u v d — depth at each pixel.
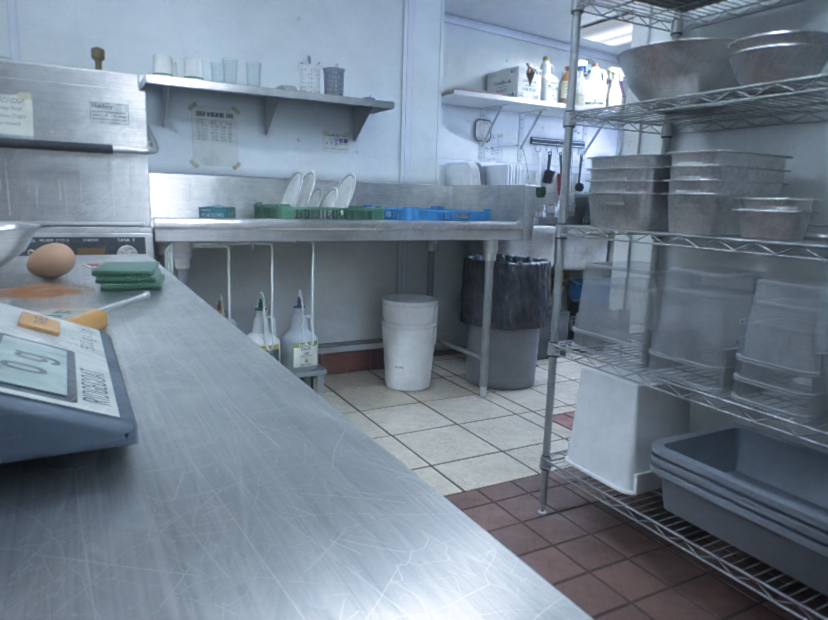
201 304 0.665
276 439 0.306
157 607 0.180
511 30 4.140
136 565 0.200
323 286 3.538
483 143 4.163
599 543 1.920
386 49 3.482
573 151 4.568
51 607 0.179
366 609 0.182
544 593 0.192
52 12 2.726
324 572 0.200
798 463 1.711
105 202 2.327
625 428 1.817
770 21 1.787
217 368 0.426
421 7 3.540
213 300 3.259
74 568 0.198
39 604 0.180
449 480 2.324
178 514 0.233
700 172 1.539
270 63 3.198
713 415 2.020
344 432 0.318
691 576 1.764
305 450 0.294
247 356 0.460
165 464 0.275
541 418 3.013
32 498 0.241
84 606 0.180
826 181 1.680
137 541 0.214
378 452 0.295
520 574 0.202
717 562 1.838
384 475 0.271
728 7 1.895
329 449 0.296
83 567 0.198
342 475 0.269
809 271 1.732
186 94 3.035
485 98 3.724
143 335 0.516
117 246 2.365
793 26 1.732
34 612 0.177
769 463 1.778
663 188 1.707
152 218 3.006
